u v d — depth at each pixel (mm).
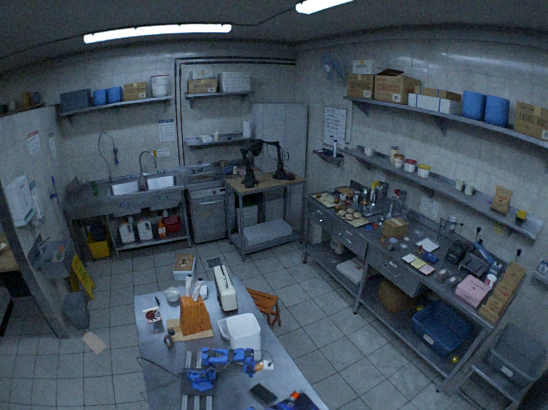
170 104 3358
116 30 1926
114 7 1383
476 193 1790
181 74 3275
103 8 1334
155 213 3774
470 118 1543
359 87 2485
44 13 1000
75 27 1537
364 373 1815
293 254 3496
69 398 1226
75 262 2286
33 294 1533
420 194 2363
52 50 1982
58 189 2503
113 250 3327
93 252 2959
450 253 1780
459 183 1862
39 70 2271
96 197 2811
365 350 2048
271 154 3803
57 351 1617
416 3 1375
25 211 1435
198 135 3692
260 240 3447
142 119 3250
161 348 1114
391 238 1983
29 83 2251
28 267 1468
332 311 2541
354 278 2584
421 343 1787
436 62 1893
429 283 1590
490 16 1130
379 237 2167
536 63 1074
